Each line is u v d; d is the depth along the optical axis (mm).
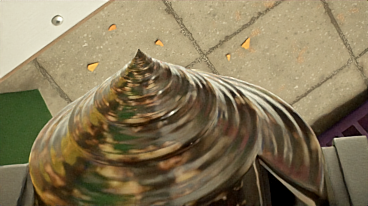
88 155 146
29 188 168
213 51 1635
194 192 142
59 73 1544
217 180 143
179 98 146
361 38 1744
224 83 158
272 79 1719
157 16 1554
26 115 1489
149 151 143
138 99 145
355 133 1852
